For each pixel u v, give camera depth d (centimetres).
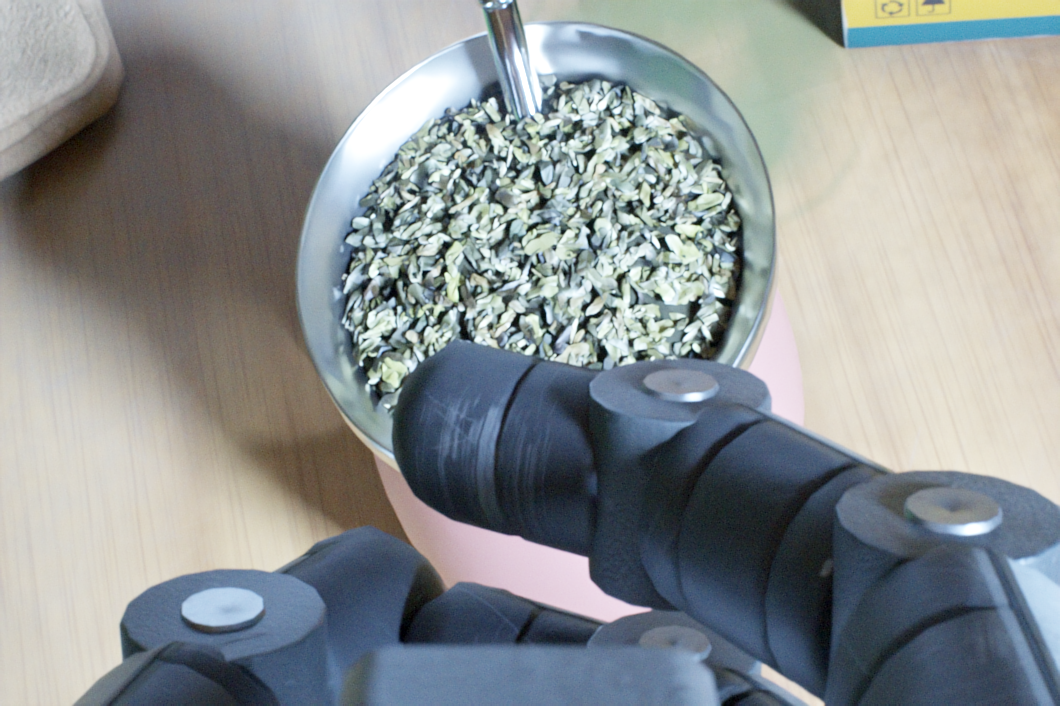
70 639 42.3
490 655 7.2
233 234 45.8
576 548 17.1
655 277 30.9
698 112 32.1
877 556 13.5
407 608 18.9
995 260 41.9
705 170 31.8
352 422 30.5
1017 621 12.3
